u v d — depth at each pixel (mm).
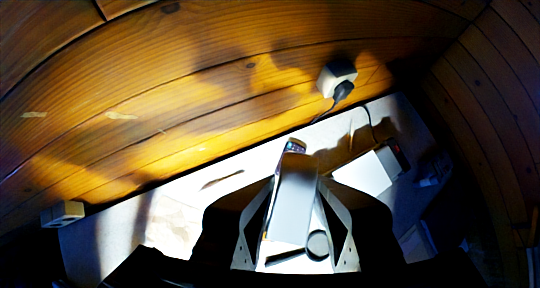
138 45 124
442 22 286
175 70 173
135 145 249
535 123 221
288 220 108
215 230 70
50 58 76
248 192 96
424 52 422
